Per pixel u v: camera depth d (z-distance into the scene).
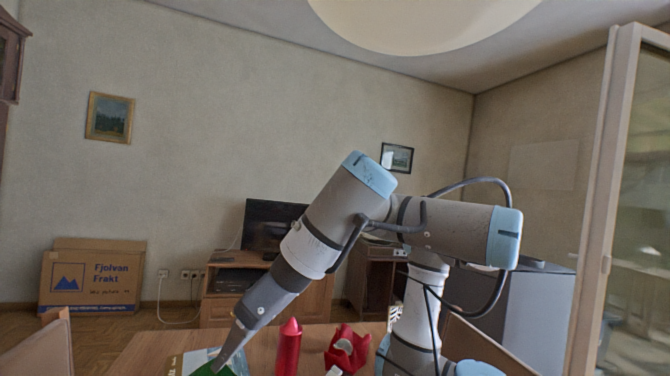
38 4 1.841
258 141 2.320
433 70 2.545
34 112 1.863
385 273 2.393
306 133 2.441
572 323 1.142
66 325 0.562
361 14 0.261
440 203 0.279
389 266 2.340
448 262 0.449
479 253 0.243
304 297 2.009
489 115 2.760
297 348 0.609
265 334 0.783
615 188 1.086
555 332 1.322
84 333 1.729
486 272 0.411
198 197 2.201
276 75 2.337
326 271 0.269
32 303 1.904
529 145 2.308
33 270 1.905
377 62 2.526
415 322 0.451
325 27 2.068
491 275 0.409
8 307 1.865
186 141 2.154
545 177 2.148
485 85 2.726
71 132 1.930
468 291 1.488
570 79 2.055
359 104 2.581
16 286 1.882
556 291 1.312
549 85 2.204
